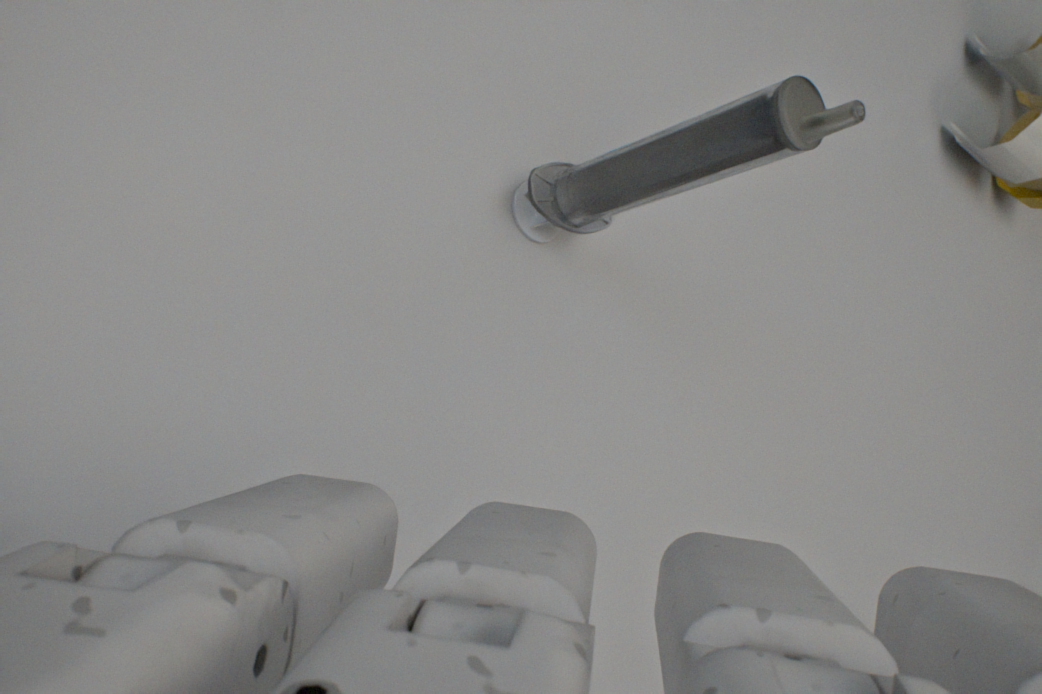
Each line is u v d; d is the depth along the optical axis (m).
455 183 0.208
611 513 0.231
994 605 0.069
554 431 0.221
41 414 0.150
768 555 0.077
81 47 0.159
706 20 0.271
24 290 0.150
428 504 0.196
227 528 0.061
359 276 0.190
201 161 0.170
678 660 0.052
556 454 0.221
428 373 0.199
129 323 0.160
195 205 0.169
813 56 0.306
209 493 0.166
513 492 0.211
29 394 0.150
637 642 0.233
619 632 0.229
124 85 0.163
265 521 0.065
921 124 0.350
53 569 0.050
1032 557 0.379
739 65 0.280
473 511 0.082
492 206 0.214
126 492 0.157
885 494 0.314
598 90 0.240
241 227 0.174
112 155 0.161
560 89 0.231
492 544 0.066
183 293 0.166
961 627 0.066
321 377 0.182
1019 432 0.382
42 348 0.151
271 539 0.061
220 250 0.171
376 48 0.197
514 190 0.219
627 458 0.236
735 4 0.281
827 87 0.311
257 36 0.180
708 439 0.257
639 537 0.236
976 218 0.373
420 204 0.201
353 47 0.193
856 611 0.297
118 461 0.157
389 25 0.200
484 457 0.206
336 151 0.189
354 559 0.073
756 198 0.281
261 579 0.053
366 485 0.086
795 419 0.285
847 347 0.307
